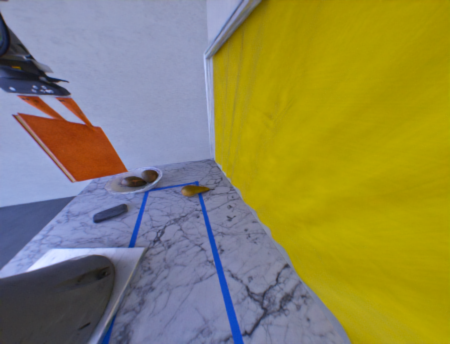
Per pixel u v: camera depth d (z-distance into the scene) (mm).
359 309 164
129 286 247
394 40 86
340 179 142
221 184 561
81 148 293
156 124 857
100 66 563
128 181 463
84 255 274
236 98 305
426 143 86
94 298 204
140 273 266
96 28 478
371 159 112
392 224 112
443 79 74
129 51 549
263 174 286
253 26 196
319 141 156
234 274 267
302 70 145
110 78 605
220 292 242
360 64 103
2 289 147
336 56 113
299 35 142
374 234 128
